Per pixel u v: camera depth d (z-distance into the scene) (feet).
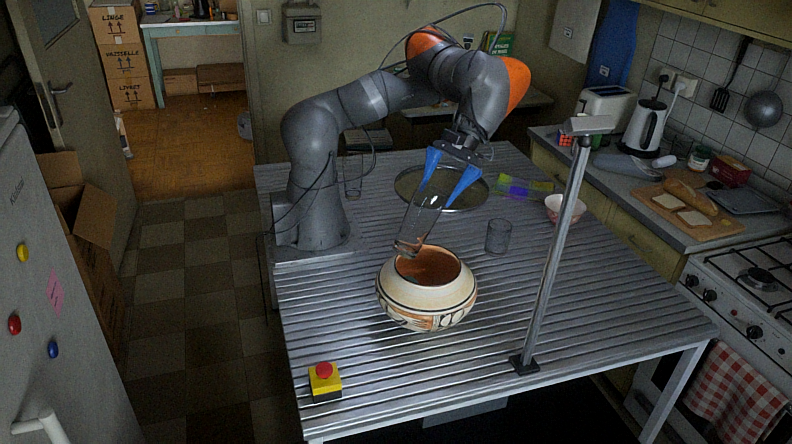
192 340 7.891
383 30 10.610
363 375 4.173
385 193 6.614
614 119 7.694
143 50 14.572
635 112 7.179
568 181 3.343
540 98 10.430
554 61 10.358
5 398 2.443
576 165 3.240
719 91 6.874
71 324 3.533
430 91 5.011
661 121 7.055
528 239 5.888
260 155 11.199
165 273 9.177
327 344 4.434
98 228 6.652
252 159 12.994
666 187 6.330
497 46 11.173
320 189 5.148
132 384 7.157
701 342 4.875
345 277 5.218
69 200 7.261
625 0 8.075
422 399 4.002
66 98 7.467
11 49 8.455
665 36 7.698
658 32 7.808
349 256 5.485
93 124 8.552
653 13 7.858
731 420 5.005
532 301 5.025
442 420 5.962
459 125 3.902
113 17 13.865
